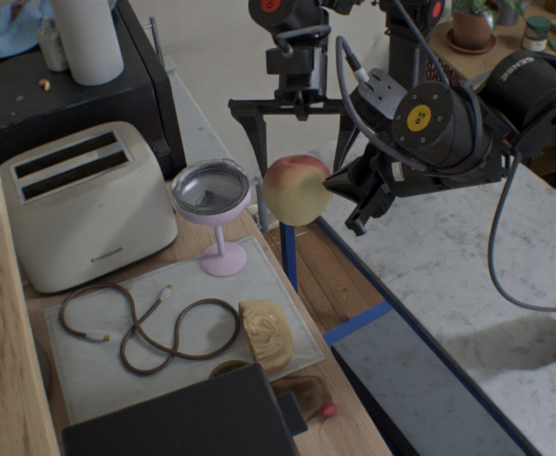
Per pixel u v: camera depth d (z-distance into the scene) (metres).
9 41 1.241
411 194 0.623
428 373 1.566
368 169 0.646
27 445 0.346
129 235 1.043
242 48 1.838
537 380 0.917
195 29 1.734
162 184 1.035
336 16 1.895
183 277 1.076
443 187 0.594
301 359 0.956
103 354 0.980
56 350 0.989
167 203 1.064
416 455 1.445
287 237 1.393
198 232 1.145
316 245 2.297
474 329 0.985
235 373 0.633
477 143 0.523
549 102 0.519
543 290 1.026
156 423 0.600
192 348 0.980
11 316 0.408
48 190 0.997
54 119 1.086
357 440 0.864
